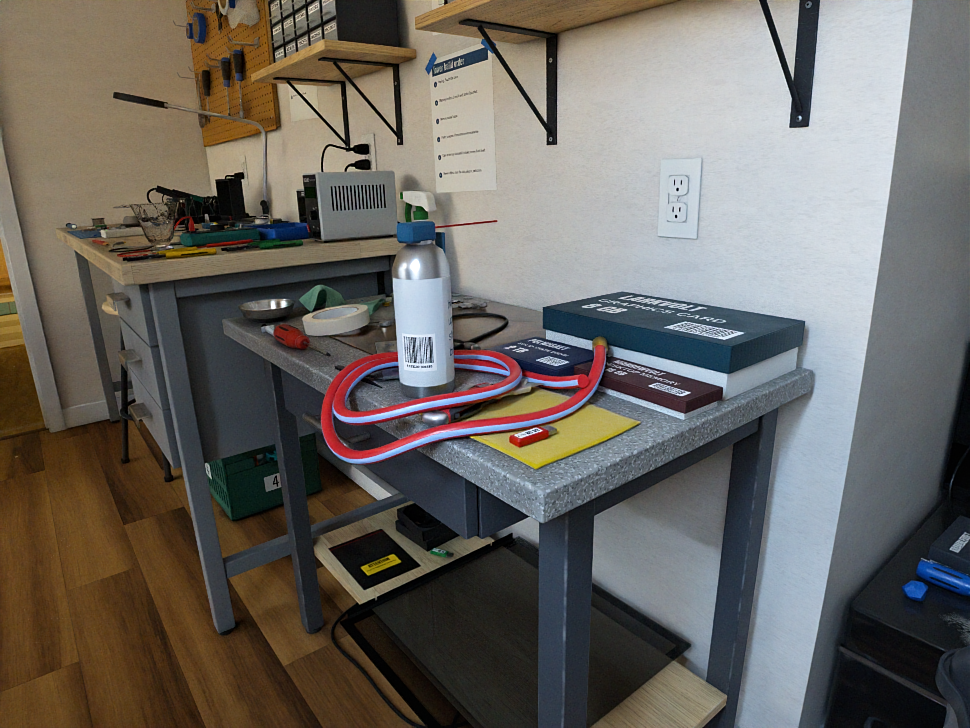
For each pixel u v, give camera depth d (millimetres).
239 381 1319
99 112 2446
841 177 717
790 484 848
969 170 861
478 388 634
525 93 1009
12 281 2422
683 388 654
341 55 1280
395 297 691
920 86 679
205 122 2600
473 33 999
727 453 920
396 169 1497
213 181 2737
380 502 1592
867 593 884
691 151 866
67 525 1842
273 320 1128
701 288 900
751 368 702
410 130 1415
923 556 962
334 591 1524
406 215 1358
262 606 1472
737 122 804
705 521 977
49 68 2307
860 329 735
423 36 1304
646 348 747
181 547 1722
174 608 1467
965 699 593
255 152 2246
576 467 532
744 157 807
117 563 1649
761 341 696
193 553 1693
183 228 2026
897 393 851
